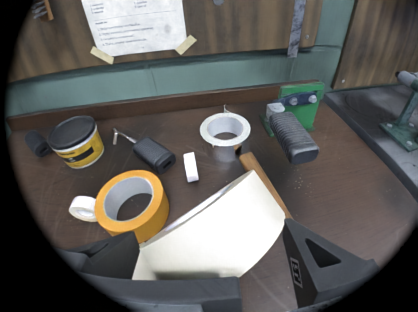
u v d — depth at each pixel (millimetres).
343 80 609
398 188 333
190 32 444
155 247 88
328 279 69
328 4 476
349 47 542
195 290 50
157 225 284
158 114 549
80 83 478
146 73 501
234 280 53
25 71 407
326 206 320
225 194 97
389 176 358
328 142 446
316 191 345
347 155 411
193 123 513
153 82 519
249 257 84
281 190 350
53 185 352
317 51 553
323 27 511
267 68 557
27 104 474
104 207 273
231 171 387
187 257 83
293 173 379
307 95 403
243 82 570
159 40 439
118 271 79
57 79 458
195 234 86
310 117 452
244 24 455
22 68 401
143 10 395
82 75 467
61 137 362
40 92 465
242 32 466
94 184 361
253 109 560
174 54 467
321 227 291
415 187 346
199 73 527
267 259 258
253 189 108
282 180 367
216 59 513
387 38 546
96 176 376
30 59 396
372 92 648
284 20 466
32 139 409
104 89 501
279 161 405
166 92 542
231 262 82
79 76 467
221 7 424
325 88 640
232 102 578
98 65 445
